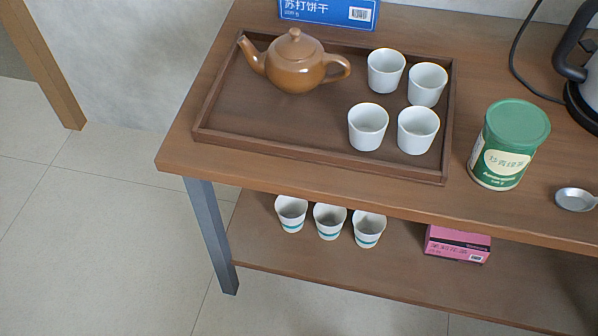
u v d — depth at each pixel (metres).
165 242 1.396
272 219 1.249
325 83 0.869
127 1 1.215
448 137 0.792
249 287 1.315
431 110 0.782
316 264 1.177
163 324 1.262
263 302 1.290
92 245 1.395
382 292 1.134
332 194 0.768
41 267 1.360
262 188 0.799
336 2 0.951
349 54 0.937
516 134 0.683
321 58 0.829
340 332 1.242
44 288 1.325
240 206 1.273
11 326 1.268
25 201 1.484
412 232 1.221
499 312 1.102
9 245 1.401
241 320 1.264
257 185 0.795
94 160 1.568
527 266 1.164
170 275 1.339
